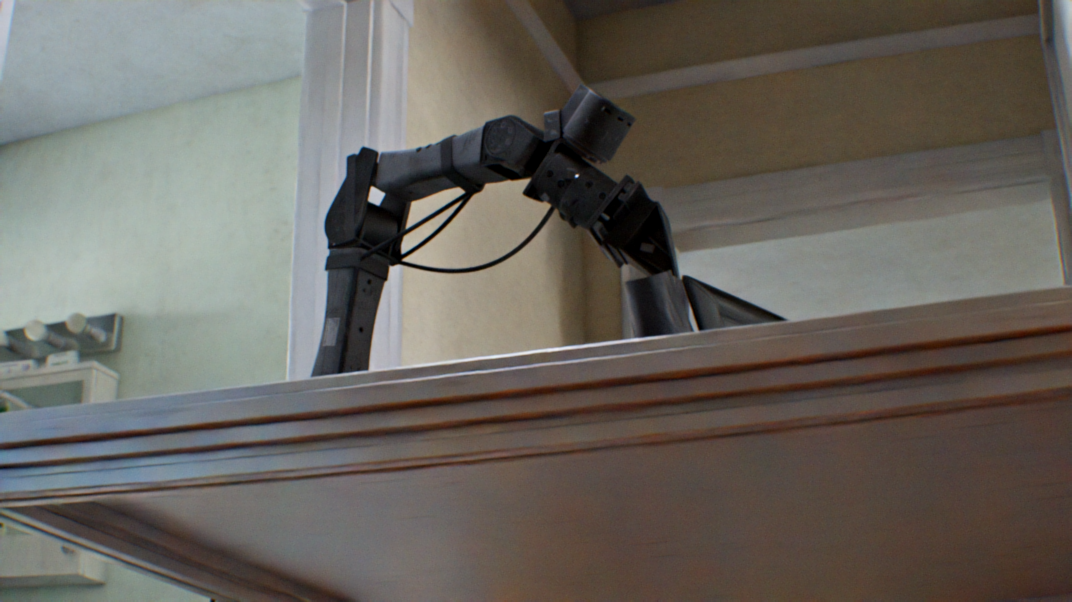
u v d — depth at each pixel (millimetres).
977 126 3595
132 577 4030
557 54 3817
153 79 4377
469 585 1860
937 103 3652
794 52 3810
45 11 3997
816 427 1076
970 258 5675
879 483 1404
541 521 1528
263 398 1195
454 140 1789
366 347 1855
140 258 4370
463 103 3166
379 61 2725
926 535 1634
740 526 1563
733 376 1083
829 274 5830
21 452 1272
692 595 1947
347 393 1171
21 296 4494
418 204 2860
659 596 1949
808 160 3729
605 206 1619
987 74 3628
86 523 1456
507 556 1693
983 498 1476
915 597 2022
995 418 1208
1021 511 1539
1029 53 3604
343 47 2744
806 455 1303
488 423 1145
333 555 1689
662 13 4015
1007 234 5455
